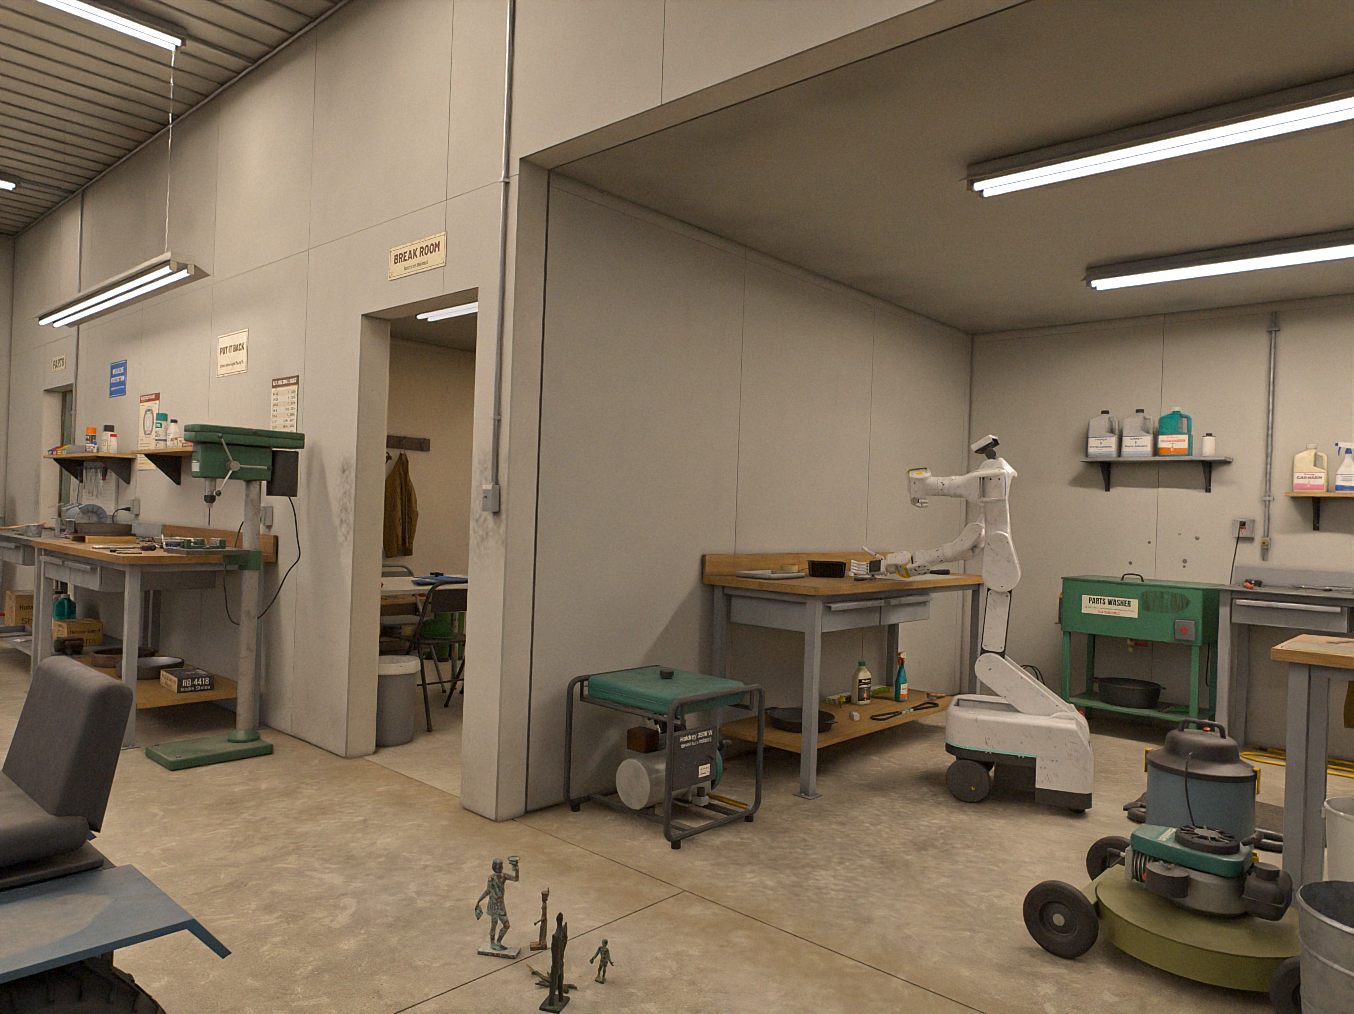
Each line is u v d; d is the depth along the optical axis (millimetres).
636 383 3910
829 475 5038
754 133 3123
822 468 4985
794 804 3771
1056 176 3197
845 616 4058
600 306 3745
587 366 3701
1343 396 4901
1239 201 3597
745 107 2926
